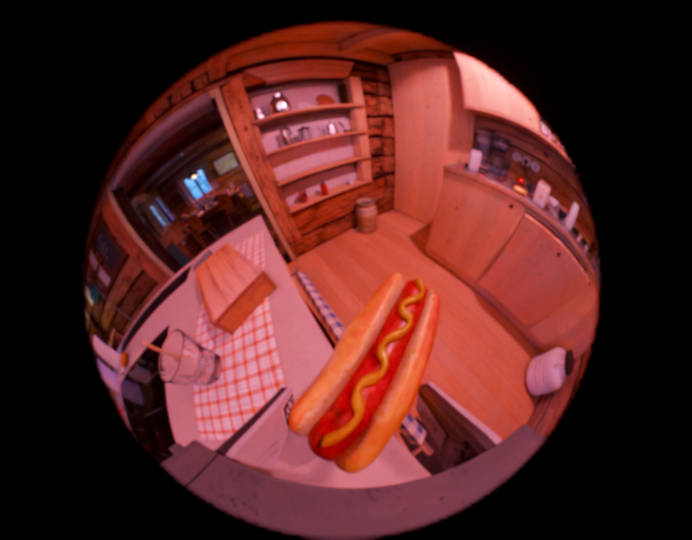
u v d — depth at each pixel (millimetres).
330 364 78
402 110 962
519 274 591
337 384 67
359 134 1139
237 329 228
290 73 456
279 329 221
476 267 946
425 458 392
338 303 1280
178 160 1539
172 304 324
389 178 1702
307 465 98
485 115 401
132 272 600
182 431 101
